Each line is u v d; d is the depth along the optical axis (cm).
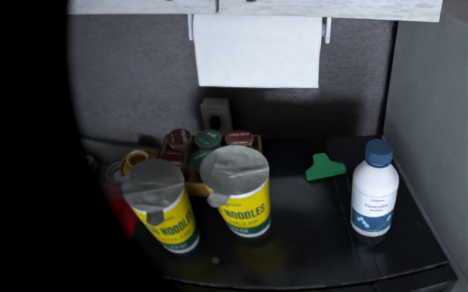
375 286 28.6
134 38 49.9
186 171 35.1
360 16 36.4
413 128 59.1
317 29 50.0
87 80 45.2
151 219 18.3
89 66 44.8
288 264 28.7
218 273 23.4
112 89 49.7
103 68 47.2
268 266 27.4
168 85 56.9
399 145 66.0
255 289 23.6
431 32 53.0
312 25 49.7
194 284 20.3
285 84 50.9
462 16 47.8
